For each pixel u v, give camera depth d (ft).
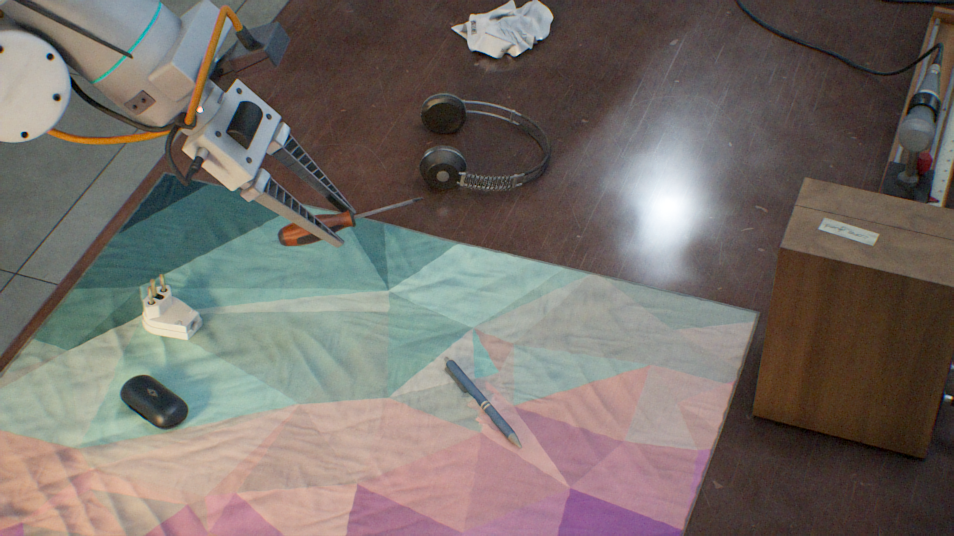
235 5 12.934
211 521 5.421
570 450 5.656
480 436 5.695
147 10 5.209
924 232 5.340
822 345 5.469
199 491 5.513
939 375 5.384
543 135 6.826
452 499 5.496
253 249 6.386
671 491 5.528
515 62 7.293
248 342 6.020
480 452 5.646
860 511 5.476
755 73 7.248
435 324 6.095
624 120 6.997
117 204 11.194
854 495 5.526
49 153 11.585
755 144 6.886
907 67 6.954
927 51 6.803
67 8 5.090
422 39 7.415
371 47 7.367
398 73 7.228
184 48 5.182
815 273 5.302
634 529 5.411
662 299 6.201
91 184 11.344
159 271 6.290
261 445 5.661
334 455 5.631
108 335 6.039
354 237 6.440
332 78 7.197
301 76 7.206
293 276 6.277
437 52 7.344
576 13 7.574
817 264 5.278
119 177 11.401
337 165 6.765
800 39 7.409
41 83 5.135
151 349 5.990
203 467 5.588
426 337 6.045
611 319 6.121
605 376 5.910
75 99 12.040
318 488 5.526
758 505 5.491
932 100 6.244
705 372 5.928
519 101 7.088
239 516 5.437
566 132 6.935
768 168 6.772
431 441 5.681
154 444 5.661
